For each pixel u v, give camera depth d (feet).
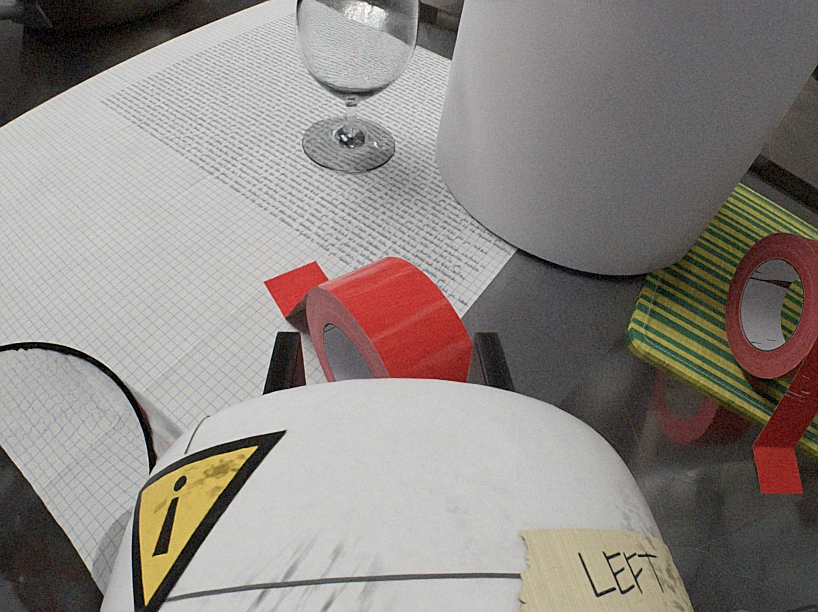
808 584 0.646
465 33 0.858
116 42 1.325
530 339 0.867
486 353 0.290
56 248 0.851
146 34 1.363
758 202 1.215
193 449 0.189
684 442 0.782
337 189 1.028
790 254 0.758
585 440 0.200
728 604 0.624
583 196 0.832
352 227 0.969
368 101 1.238
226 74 1.251
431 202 1.039
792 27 0.543
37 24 1.264
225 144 1.075
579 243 0.913
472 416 0.187
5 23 1.388
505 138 0.849
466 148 0.952
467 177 0.983
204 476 0.171
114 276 0.833
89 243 0.868
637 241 0.890
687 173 0.759
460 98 0.924
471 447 0.173
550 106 0.750
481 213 0.996
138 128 1.081
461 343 0.546
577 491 0.169
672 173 0.758
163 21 1.423
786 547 0.682
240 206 0.967
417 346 0.527
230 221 0.941
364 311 0.537
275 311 0.834
